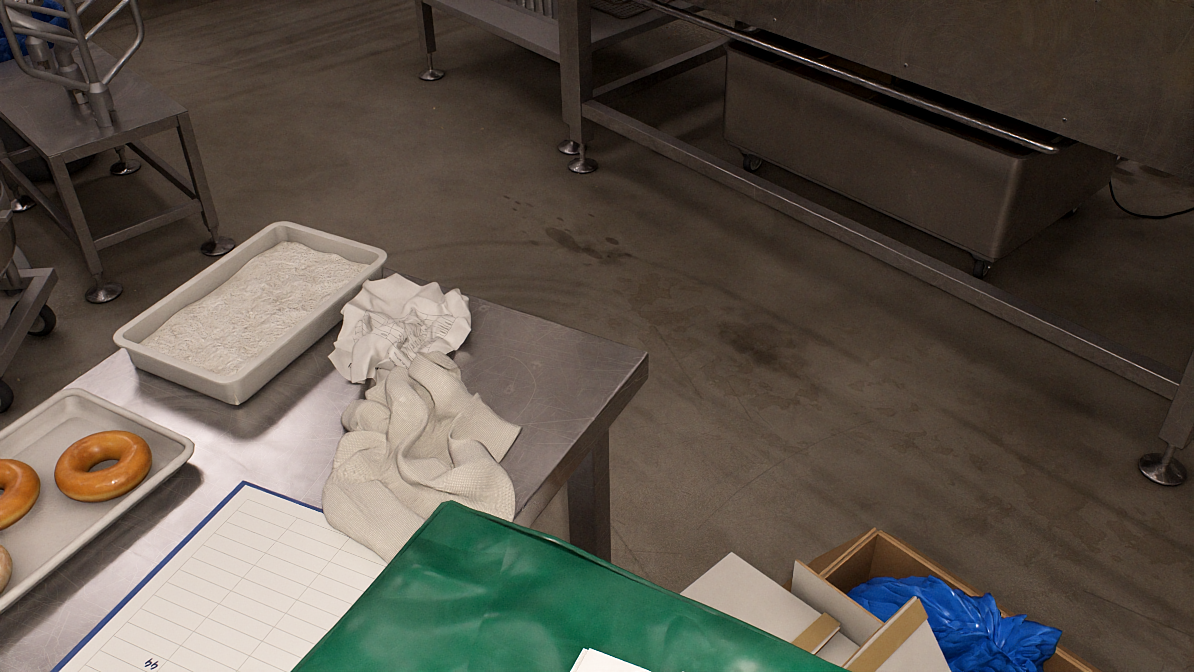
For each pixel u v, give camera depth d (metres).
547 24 3.275
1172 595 1.887
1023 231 2.542
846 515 2.052
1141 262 2.717
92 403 1.132
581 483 1.286
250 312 1.245
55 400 1.131
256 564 0.969
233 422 1.130
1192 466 2.138
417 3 3.546
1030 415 2.267
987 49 1.987
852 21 2.187
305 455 1.088
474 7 3.402
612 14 3.317
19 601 0.947
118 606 0.937
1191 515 2.035
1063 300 2.593
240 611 0.928
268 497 1.036
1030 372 2.380
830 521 2.040
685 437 2.234
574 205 2.996
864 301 2.606
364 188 3.096
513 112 3.474
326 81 3.695
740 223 2.903
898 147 2.594
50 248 2.870
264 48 3.939
